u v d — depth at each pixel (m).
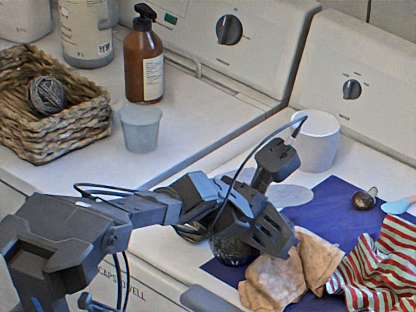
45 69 1.837
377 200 1.704
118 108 1.865
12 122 1.663
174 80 1.964
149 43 1.812
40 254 0.963
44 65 1.825
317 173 1.745
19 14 1.956
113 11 1.860
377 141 1.859
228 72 1.993
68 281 0.973
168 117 1.862
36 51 1.826
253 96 1.954
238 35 1.951
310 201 1.679
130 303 1.605
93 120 1.741
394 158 1.853
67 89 1.811
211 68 2.013
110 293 1.625
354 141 1.836
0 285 1.817
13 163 1.698
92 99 1.723
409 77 1.802
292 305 1.479
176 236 1.569
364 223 1.651
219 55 1.995
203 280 1.499
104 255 0.992
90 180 1.688
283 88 1.939
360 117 1.867
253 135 1.851
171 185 1.185
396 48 1.811
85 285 0.969
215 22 1.984
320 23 1.870
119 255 1.557
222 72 2.000
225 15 1.939
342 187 1.720
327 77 1.885
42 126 1.655
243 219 1.306
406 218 1.675
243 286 1.486
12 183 1.692
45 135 1.672
